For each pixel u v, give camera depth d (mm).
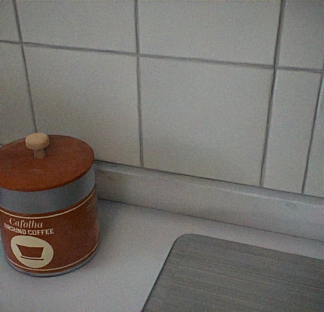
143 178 621
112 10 541
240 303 496
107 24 551
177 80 556
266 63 513
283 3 481
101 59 576
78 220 517
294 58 501
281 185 578
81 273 540
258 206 584
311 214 565
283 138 548
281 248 570
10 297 512
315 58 494
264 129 551
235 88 538
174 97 568
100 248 576
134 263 553
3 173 494
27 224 499
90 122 626
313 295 504
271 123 544
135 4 530
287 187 577
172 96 568
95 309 495
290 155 556
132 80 576
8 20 592
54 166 503
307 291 509
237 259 552
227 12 501
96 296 511
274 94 527
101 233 600
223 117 560
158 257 560
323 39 483
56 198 488
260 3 486
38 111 645
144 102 585
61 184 482
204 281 523
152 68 559
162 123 591
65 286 524
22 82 631
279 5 481
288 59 503
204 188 597
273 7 484
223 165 592
